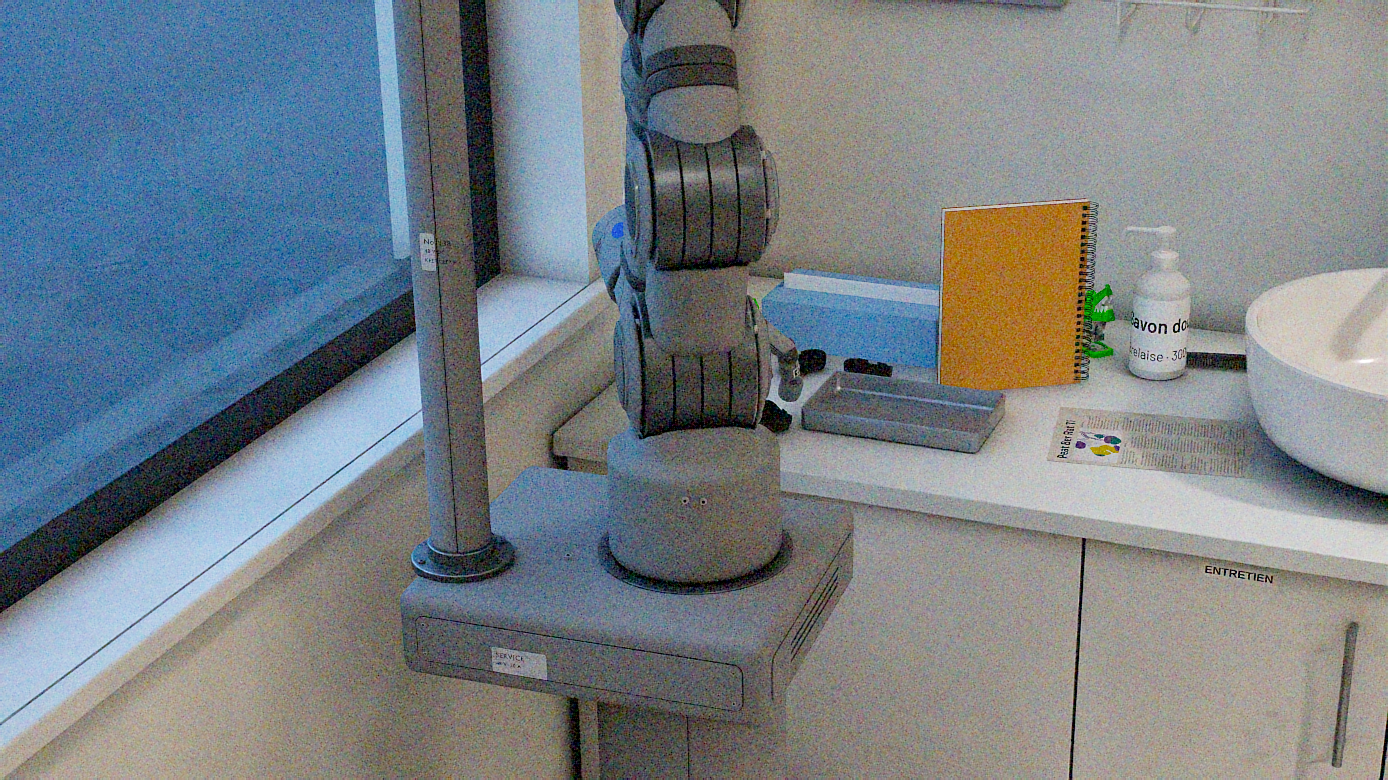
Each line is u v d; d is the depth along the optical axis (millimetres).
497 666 1808
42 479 1930
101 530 1806
